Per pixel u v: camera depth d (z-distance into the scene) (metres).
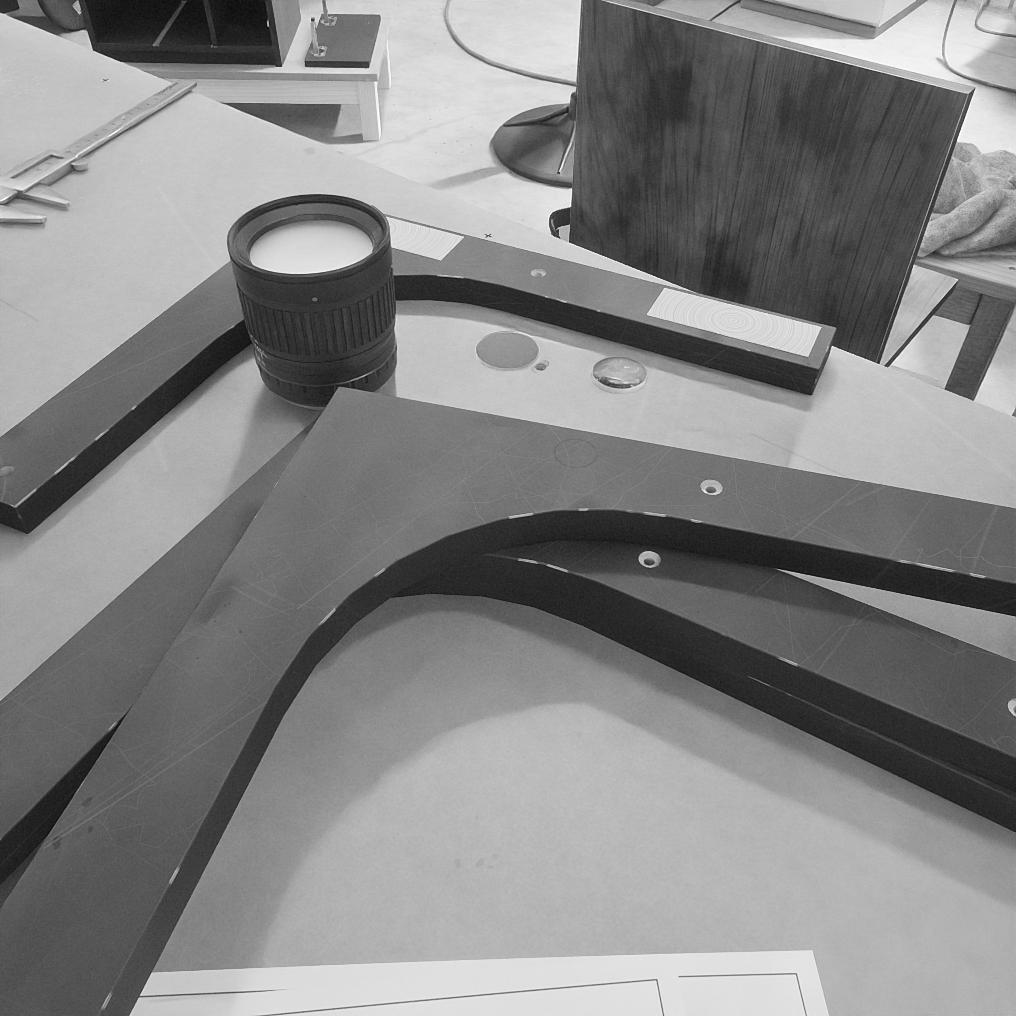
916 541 0.376
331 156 0.718
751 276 0.944
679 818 0.353
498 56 2.732
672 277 1.004
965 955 0.320
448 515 0.384
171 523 0.455
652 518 0.387
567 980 0.313
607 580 0.384
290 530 0.377
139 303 0.582
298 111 2.470
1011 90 2.563
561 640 0.408
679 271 0.994
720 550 0.390
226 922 0.326
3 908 0.275
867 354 0.914
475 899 0.331
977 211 1.177
